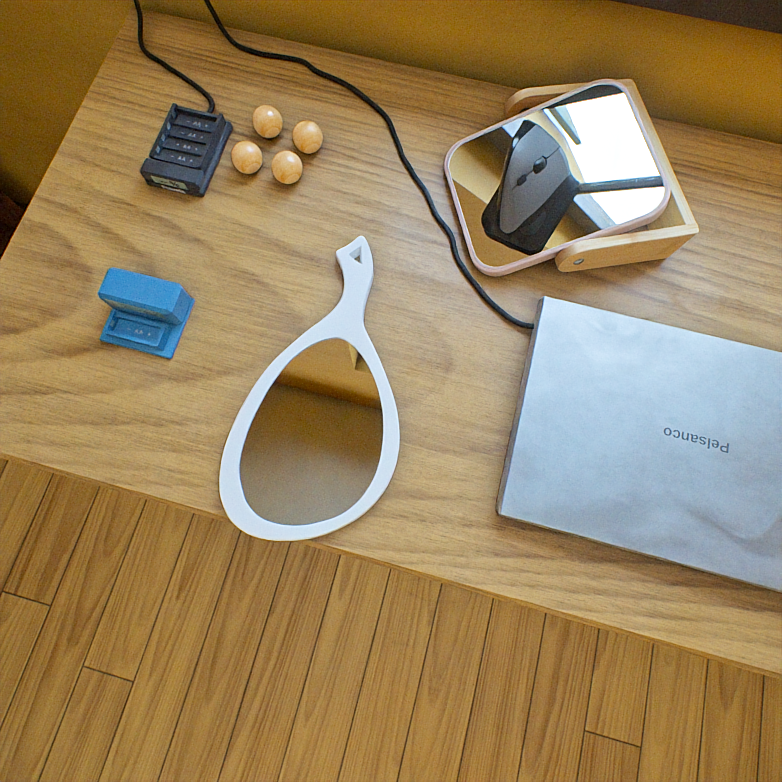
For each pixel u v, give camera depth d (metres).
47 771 1.076
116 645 1.140
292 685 1.118
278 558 1.187
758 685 1.115
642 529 0.464
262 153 0.604
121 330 0.536
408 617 1.153
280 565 1.183
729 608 0.471
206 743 1.089
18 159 1.149
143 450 0.511
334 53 0.643
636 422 0.490
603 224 0.513
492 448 0.510
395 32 0.616
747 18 0.476
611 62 0.581
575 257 0.509
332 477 0.493
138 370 0.533
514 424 0.505
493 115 0.617
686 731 1.093
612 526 0.465
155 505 1.220
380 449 0.500
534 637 1.142
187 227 0.578
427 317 0.548
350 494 0.489
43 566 1.184
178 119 0.600
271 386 0.518
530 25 0.566
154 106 0.622
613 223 0.509
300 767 1.077
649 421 0.490
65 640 1.143
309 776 1.072
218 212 0.583
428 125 0.614
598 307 0.550
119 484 0.502
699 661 1.128
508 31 0.579
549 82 0.625
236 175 0.596
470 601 1.162
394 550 0.485
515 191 0.489
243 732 1.094
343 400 0.514
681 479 0.476
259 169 0.598
